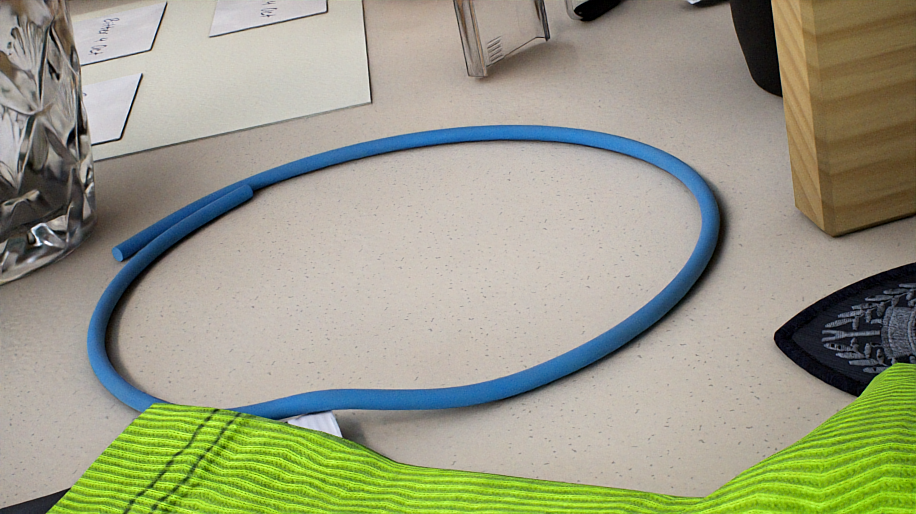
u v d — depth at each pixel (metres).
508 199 0.409
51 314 0.399
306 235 0.413
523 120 0.459
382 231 0.406
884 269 0.336
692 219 0.377
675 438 0.293
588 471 0.289
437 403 0.313
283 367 0.349
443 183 0.427
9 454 0.337
